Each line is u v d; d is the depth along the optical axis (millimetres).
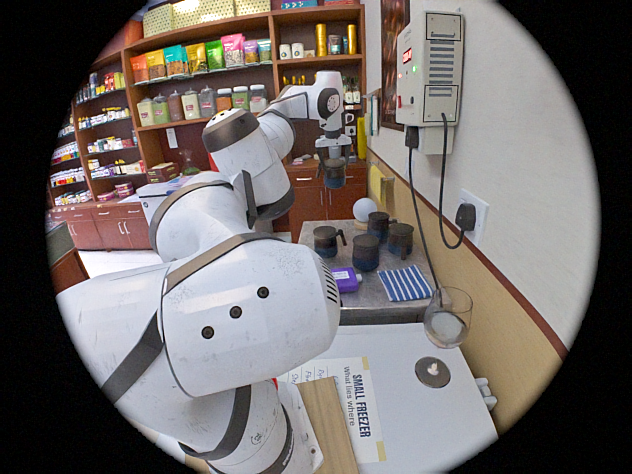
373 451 353
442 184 615
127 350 131
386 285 725
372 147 1955
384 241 980
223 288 158
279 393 367
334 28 2134
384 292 706
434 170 770
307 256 191
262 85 2166
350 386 467
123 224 2578
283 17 1917
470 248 571
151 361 131
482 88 474
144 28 2017
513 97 383
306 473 299
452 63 528
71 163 2716
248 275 166
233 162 393
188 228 245
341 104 784
